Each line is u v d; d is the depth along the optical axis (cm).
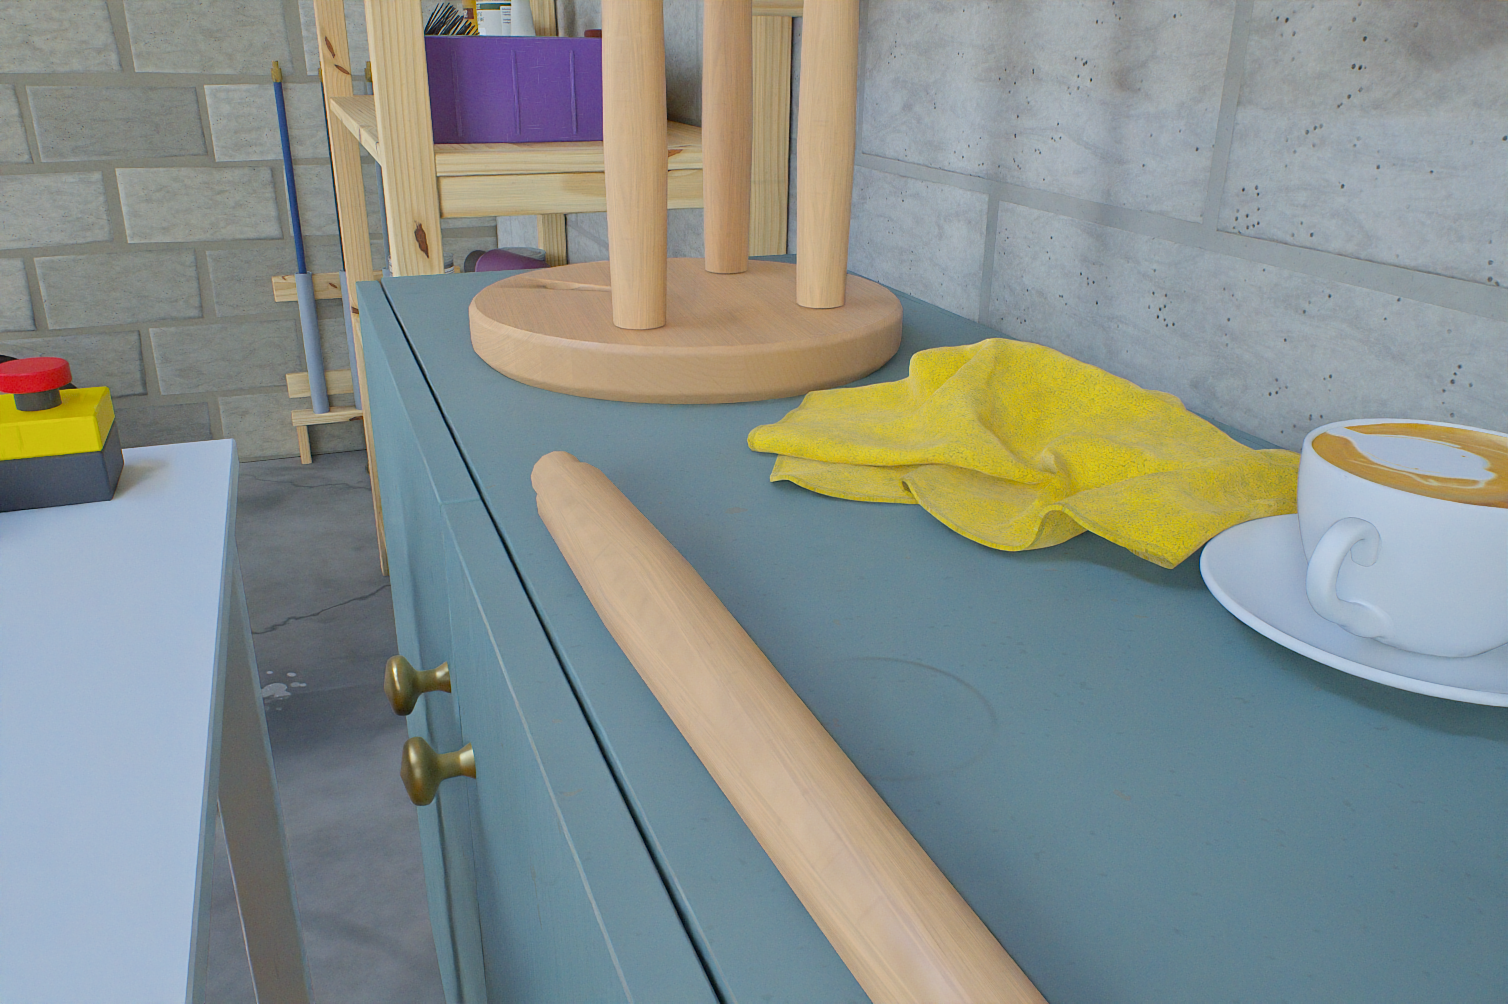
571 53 116.2
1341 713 38.1
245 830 87.1
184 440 282.5
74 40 245.6
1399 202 54.8
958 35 87.5
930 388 64.0
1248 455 54.7
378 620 212.7
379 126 105.3
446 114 114.3
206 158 262.5
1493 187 50.5
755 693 32.6
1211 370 67.7
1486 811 33.3
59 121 249.8
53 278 259.8
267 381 284.4
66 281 261.0
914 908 25.2
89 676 51.2
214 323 275.6
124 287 265.7
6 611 56.8
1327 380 60.1
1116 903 29.6
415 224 107.8
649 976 27.4
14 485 67.9
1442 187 52.7
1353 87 56.3
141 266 265.4
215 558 62.7
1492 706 38.6
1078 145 76.2
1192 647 42.1
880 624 43.5
